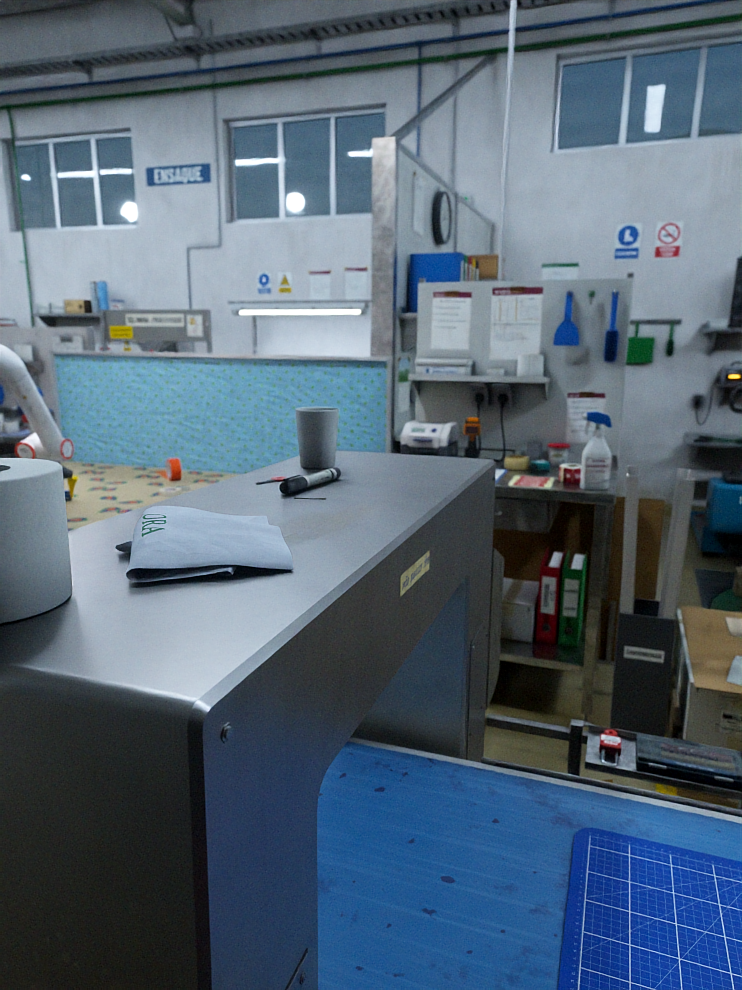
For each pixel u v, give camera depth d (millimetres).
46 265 7659
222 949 456
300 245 6688
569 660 2708
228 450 3618
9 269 7825
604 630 3240
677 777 1288
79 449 3913
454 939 818
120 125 7050
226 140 6797
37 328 4611
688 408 5877
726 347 5701
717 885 903
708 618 2797
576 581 2772
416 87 6080
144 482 3385
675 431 5944
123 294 7421
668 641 2308
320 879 905
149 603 565
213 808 430
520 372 2973
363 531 786
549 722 2733
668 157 5578
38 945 484
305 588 602
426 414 3249
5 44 7286
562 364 3013
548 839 981
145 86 6883
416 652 1195
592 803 1058
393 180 3643
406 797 1066
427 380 3216
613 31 5538
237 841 463
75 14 6973
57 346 4558
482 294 3063
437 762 1155
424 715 1214
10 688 448
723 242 5568
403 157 3760
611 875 915
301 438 1166
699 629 2687
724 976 777
